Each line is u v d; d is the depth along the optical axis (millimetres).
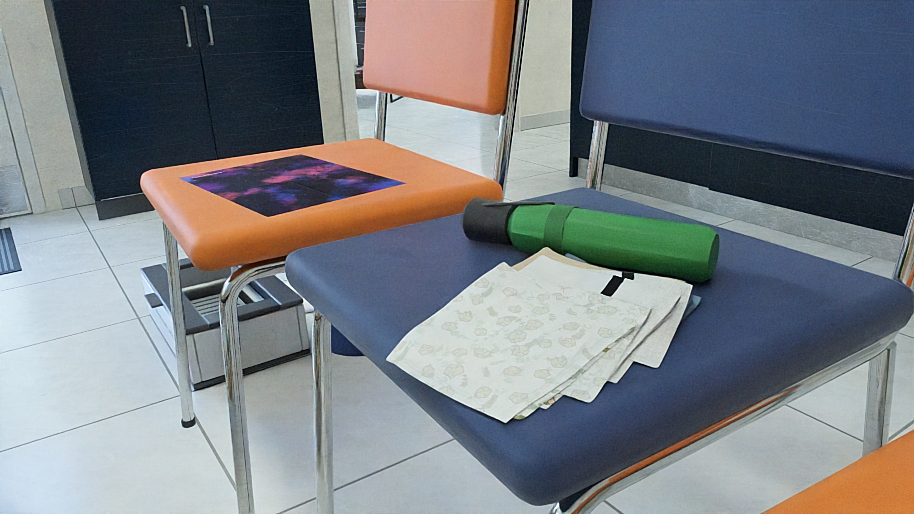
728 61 689
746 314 542
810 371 521
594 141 900
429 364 485
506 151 957
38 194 2661
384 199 893
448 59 997
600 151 899
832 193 1952
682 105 741
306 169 1066
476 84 941
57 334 1664
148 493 1104
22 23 2484
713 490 1063
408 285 623
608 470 420
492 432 422
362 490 1095
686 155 2370
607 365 464
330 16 3117
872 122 577
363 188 945
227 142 2694
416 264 671
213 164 1128
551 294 550
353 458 1173
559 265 597
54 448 1227
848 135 595
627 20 796
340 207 865
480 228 688
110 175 2492
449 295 599
